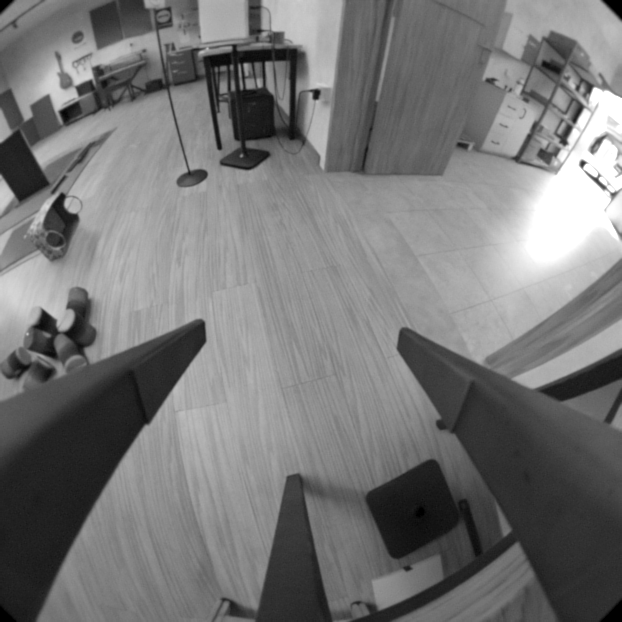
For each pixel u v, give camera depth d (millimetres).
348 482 653
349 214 1242
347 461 686
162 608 350
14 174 1141
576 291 1139
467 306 999
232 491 619
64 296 909
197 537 526
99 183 1423
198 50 3148
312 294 981
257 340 873
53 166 1716
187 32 2693
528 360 448
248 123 1539
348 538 559
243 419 736
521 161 2304
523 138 1884
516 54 1110
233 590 440
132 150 1696
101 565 385
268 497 619
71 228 1149
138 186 1359
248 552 520
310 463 680
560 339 356
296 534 197
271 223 1175
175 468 633
